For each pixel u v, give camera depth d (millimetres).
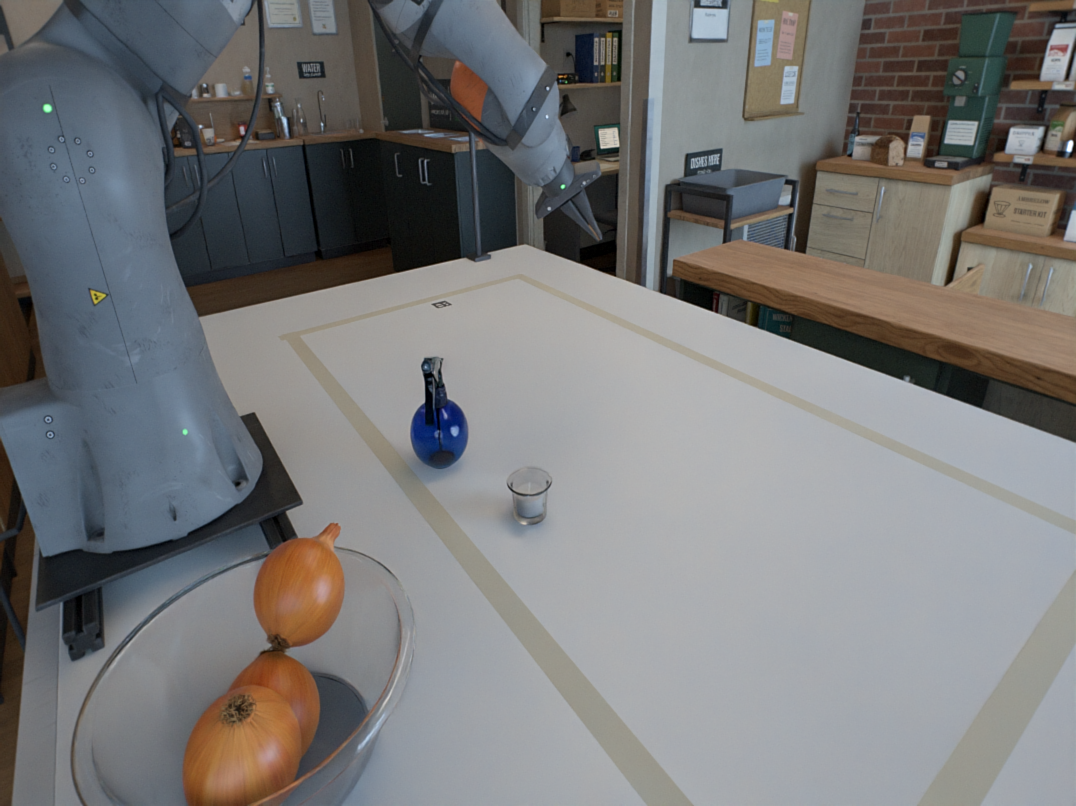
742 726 542
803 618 645
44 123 563
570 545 754
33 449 674
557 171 995
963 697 560
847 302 1473
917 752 517
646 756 521
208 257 5161
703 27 3084
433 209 4187
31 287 622
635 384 1127
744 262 1789
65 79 580
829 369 1157
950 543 737
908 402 1038
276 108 5440
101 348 653
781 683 579
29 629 668
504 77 840
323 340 1357
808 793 491
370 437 991
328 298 1610
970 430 955
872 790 492
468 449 952
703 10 3052
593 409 1050
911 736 530
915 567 704
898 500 811
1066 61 3009
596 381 1143
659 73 3000
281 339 1369
